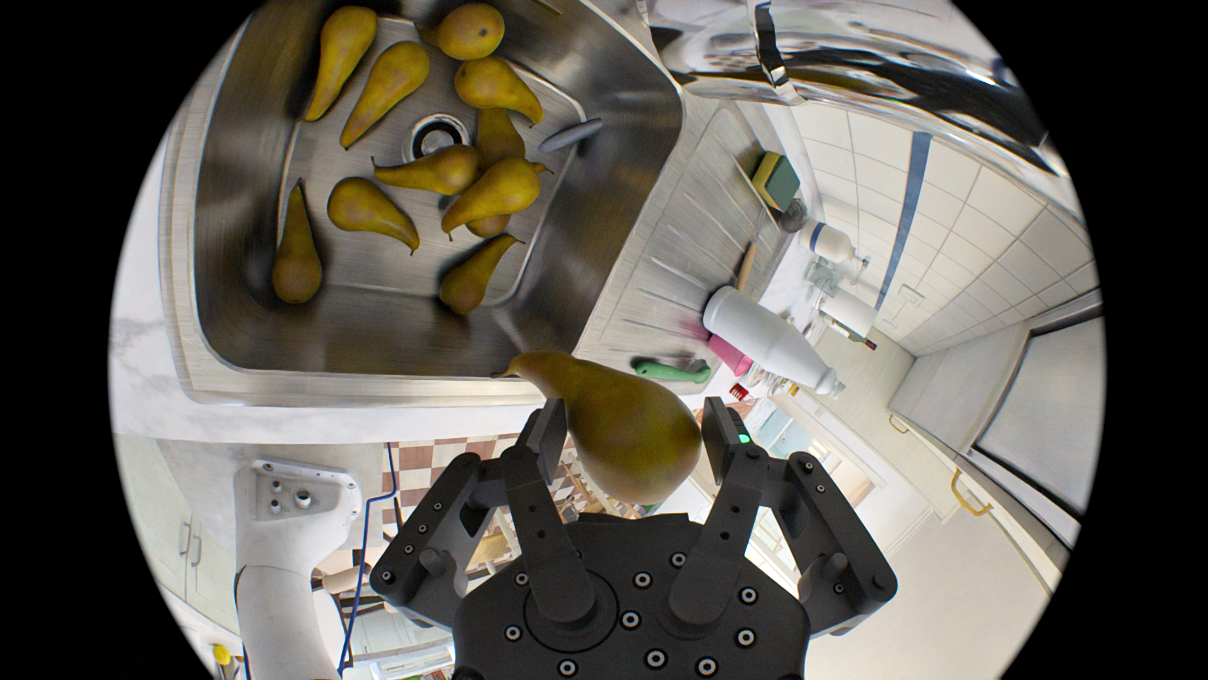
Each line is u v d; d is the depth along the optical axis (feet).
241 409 0.434
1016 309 0.635
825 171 1.328
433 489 0.268
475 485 0.303
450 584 0.194
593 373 0.489
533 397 1.166
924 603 2.638
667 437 0.383
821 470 0.259
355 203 0.666
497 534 4.985
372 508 1.232
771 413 25.824
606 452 0.391
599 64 0.695
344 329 0.762
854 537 0.178
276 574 0.475
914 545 4.572
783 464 0.298
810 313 3.176
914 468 3.182
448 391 0.907
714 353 2.009
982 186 0.419
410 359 0.848
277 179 0.488
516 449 0.325
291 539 0.627
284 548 0.577
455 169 0.786
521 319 1.368
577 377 0.490
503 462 0.311
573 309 1.176
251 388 0.440
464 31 0.420
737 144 0.998
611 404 0.418
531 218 1.291
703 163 0.970
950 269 1.063
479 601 0.167
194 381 0.284
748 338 1.398
